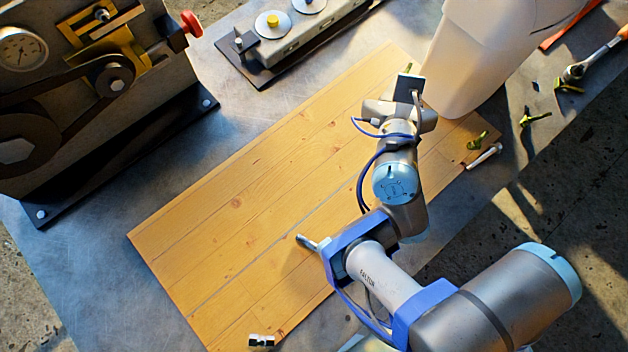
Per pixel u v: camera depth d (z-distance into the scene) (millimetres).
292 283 727
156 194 794
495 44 602
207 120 858
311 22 893
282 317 704
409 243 583
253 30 883
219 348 685
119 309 711
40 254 747
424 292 405
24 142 609
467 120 858
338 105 871
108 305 714
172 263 739
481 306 360
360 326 703
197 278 729
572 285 365
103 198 790
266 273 733
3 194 736
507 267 383
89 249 752
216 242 755
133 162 809
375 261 483
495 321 350
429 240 762
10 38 520
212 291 721
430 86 814
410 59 919
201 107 857
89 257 746
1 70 562
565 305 366
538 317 356
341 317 708
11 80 583
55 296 719
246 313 707
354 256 506
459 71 712
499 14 564
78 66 605
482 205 789
